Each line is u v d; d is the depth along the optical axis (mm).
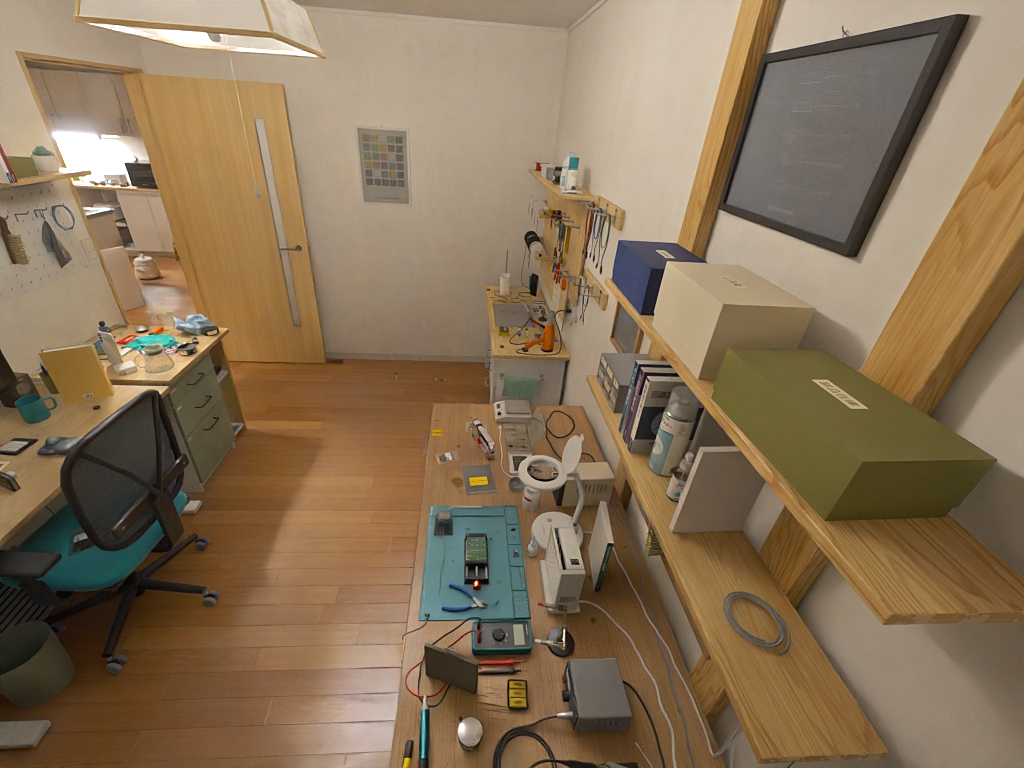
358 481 2596
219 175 2969
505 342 2635
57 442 1649
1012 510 493
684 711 1015
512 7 2325
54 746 1468
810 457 516
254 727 1545
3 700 1569
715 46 1110
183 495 1853
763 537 894
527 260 3500
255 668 1706
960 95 555
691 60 1228
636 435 1055
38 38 2049
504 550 1361
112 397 1958
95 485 1378
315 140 2994
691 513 853
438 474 1635
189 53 2717
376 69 2810
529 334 2755
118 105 5097
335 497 2478
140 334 2443
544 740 948
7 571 1317
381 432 3004
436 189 3194
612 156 1877
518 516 1485
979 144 533
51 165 1986
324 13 2655
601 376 1348
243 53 2731
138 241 5781
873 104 662
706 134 1069
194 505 2320
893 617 407
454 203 3250
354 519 2354
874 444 478
